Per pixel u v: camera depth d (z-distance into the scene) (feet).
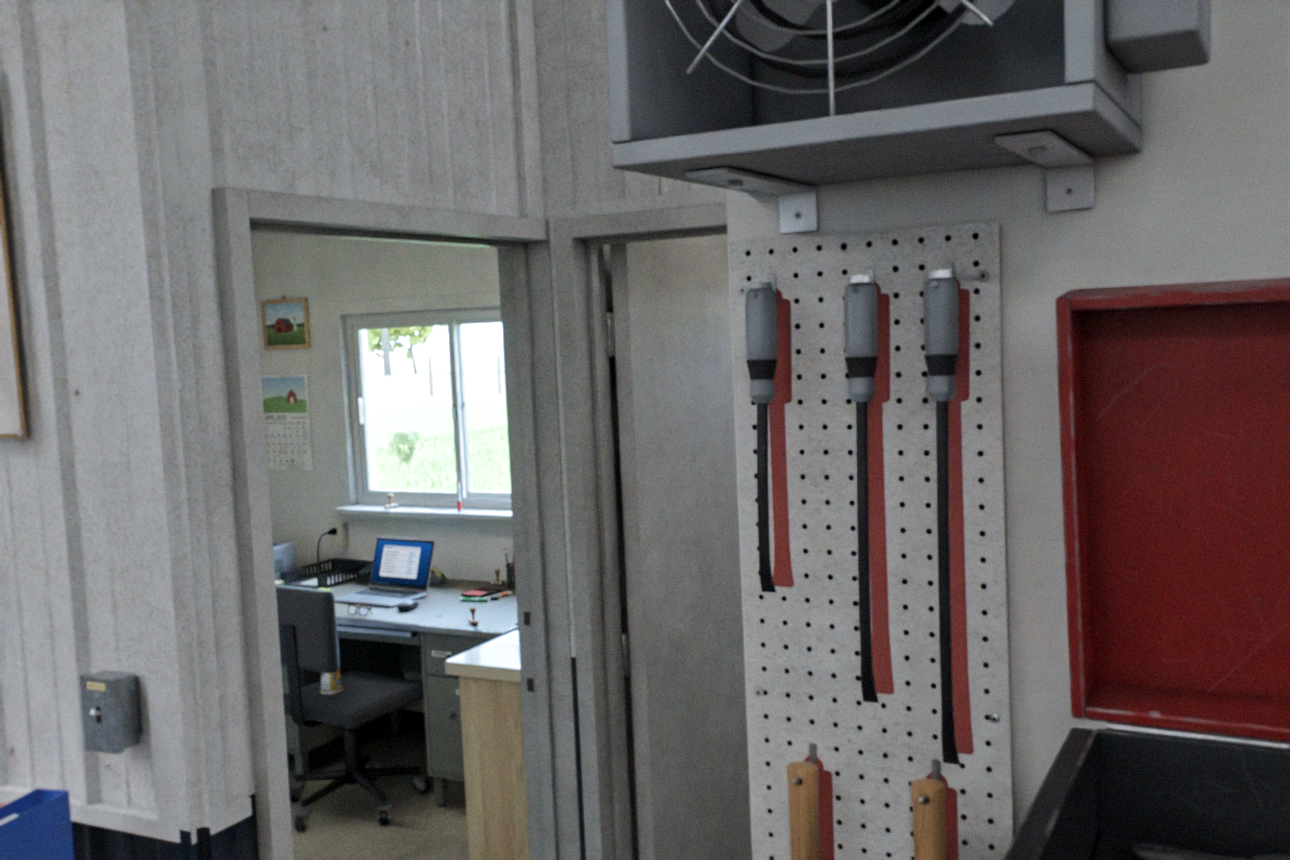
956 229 3.774
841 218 4.008
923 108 2.942
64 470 6.438
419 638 15.589
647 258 9.640
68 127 6.226
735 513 11.083
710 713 10.627
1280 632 3.439
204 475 6.360
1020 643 3.868
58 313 6.389
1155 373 3.452
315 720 15.318
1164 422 3.467
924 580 3.925
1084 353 3.528
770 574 4.000
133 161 5.950
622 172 8.857
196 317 6.314
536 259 9.174
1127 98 3.267
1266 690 3.486
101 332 6.275
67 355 6.410
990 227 3.727
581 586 9.234
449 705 15.452
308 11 7.005
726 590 10.914
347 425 18.849
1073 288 3.695
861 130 3.017
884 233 3.880
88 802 6.578
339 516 19.097
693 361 10.344
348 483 18.923
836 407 4.007
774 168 3.517
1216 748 3.355
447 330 17.943
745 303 3.982
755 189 3.872
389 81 7.671
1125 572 3.597
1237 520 3.431
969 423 3.811
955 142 3.161
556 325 9.157
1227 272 3.501
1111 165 3.615
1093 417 3.551
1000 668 3.839
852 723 4.086
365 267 18.394
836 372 3.996
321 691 15.800
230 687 6.525
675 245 10.057
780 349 4.077
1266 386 3.332
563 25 8.935
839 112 3.938
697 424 10.410
